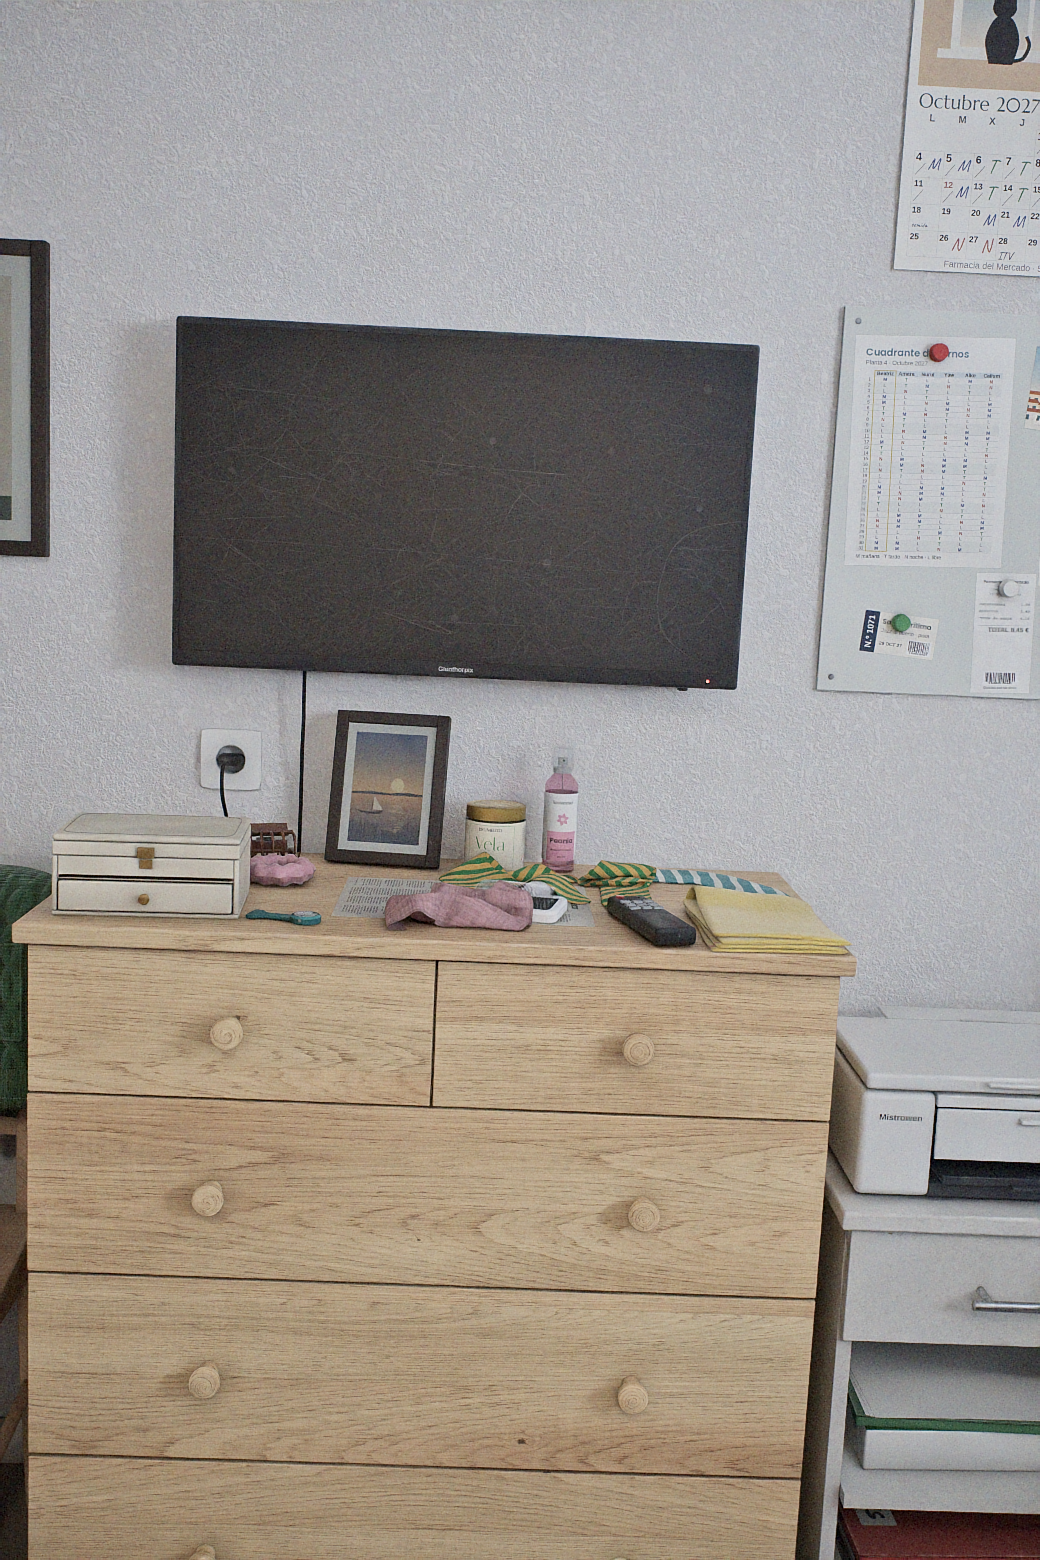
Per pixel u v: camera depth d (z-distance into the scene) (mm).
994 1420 1800
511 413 1892
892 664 2026
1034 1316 1718
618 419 1896
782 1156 1654
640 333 1969
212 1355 1676
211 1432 1689
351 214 1941
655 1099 1642
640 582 1926
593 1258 1667
